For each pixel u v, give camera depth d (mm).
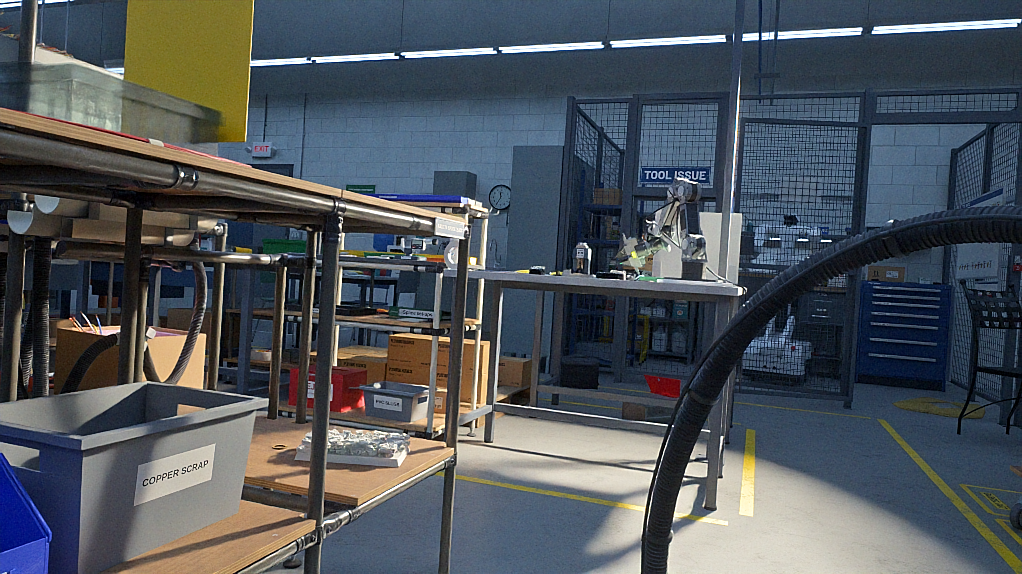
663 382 5300
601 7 8437
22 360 1675
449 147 9016
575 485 2842
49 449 929
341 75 9674
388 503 2485
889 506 2826
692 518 2528
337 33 9703
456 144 8983
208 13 1290
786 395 5183
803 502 2807
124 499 981
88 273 3772
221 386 4507
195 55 1300
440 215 1592
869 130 5121
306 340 1915
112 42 10328
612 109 8298
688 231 2809
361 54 8111
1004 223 567
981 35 7098
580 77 8517
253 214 1616
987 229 579
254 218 1617
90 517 933
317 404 1213
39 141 710
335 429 1695
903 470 3432
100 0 6884
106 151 787
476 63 8986
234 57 1269
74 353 2036
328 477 1447
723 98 5524
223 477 1166
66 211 1350
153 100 1333
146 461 1008
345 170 9543
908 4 7324
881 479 3237
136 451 989
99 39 10127
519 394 4711
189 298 10442
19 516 865
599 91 8354
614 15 8382
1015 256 4850
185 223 1626
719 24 7969
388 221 1385
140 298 1504
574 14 8551
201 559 1020
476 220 8877
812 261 693
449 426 1762
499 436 3611
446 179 8660
